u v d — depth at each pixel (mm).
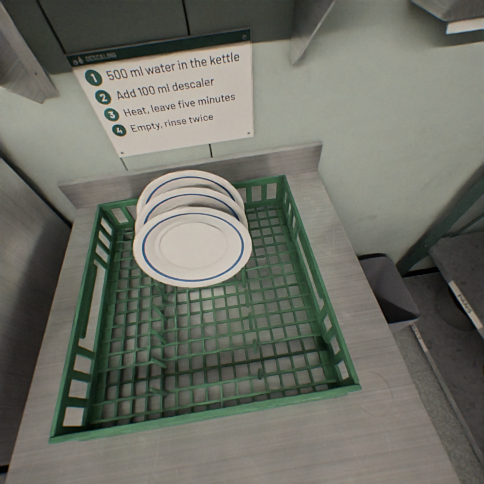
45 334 501
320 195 639
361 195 819
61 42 414
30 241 560
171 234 433
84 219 655
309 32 372
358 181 766
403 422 386
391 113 599
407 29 467
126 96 485
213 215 402
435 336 1145
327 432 386
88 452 395
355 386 338
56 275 624
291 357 437
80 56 426
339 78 520
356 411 397
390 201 864
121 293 536
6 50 395
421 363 1216
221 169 638
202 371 444
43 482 380
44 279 583
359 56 492
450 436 1066
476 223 1060
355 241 1042
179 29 422
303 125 593
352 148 665
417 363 1217
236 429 397
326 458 370
